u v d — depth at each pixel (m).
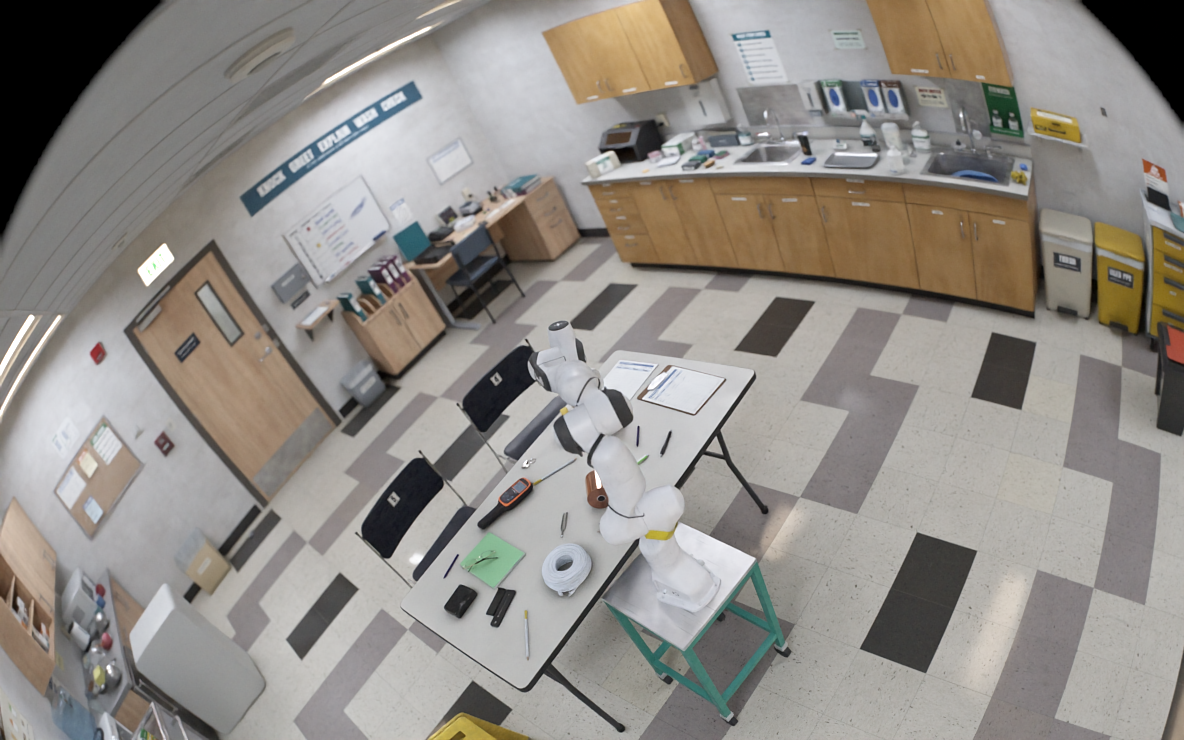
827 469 3.069
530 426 3.404
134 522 4.007
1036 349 3.011
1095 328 2.910
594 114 4.694
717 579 2.063
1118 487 2.269
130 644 3.198
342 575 3.932
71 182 0.589
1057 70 2.070
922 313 3.557
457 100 5.238
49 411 3.119
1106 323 2.865
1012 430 2.754
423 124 5.080
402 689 3.116
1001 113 2.662
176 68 0.601
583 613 2.094
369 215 5.009
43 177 0.367
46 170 0.356
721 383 2.591
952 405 3.012
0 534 2.302
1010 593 2.251
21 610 2.110
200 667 3.108
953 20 2.132
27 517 2.991
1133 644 1.803
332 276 4.905
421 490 3.036
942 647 2.247
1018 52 2.191
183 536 4.413
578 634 2.972
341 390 5.327
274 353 4.729
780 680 2.450
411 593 2.449
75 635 2.984
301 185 4.429
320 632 3.647
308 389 5.064
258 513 4.954
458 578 2.407
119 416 3.726
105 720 2.310
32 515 3.093
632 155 4.603
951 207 2.958
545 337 4.928
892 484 2.857
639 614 2.095
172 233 3.663
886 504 2.800
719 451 3.424
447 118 5.239
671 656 2.716
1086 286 2.807
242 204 4.076
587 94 4.159
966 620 2.272
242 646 3.864
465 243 5.001
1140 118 1.764
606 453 1.689
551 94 4.734
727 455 2.866
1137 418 2.420
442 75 5.006
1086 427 2.554
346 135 4.557
